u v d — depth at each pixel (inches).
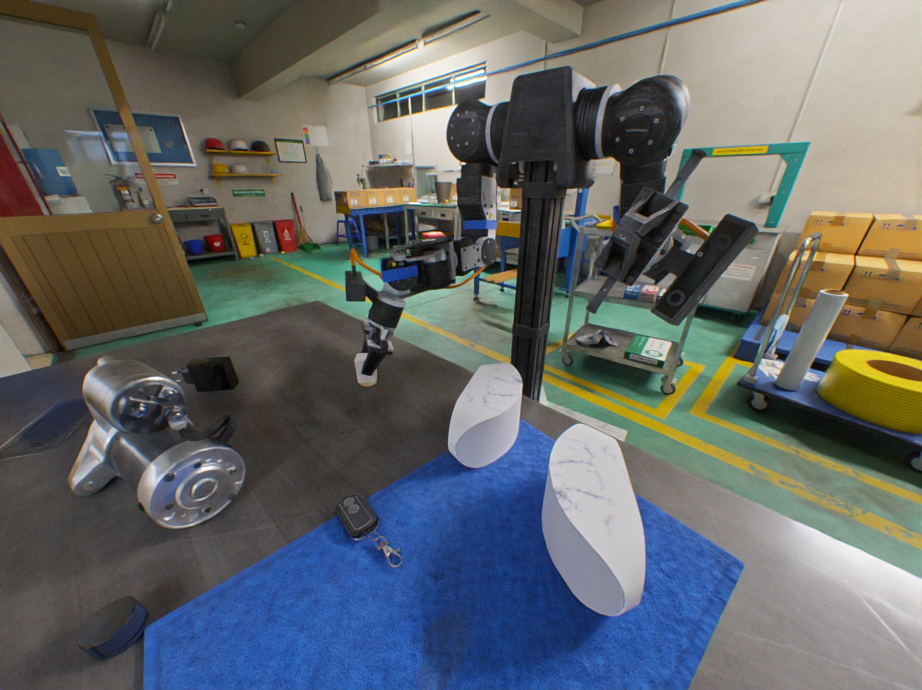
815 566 13.50
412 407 23.13
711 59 110.42
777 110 103.62
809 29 94.57
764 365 73.50
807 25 94.60
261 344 32.23
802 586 12.84
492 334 104.55
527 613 11.96
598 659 10.80
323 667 10.66
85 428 21.35
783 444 60.57
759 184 111.61
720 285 107.93
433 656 10.89
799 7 94.61
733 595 12.58
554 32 131.85
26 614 12.16
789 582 12.97
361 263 21.65
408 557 13.76
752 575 13.21
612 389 76.76
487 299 135.32
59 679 10.56
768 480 53.36
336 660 10.81
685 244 16.57
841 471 54.91
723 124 113.26
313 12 119.02
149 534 14.89
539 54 148.36
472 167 25.87
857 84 91.76
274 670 10.60
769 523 15.20
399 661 10.78
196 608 12.16
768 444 60.59
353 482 17.40
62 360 90.82
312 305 42.30
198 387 24.59
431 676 10.45
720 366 85.89
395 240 271.04
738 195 116.18
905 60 85.49
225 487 15.79
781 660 10.87
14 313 88.43
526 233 25.91
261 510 15.95
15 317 88.76
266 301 134.65
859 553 13.96
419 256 24.12
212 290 148.75
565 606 12.15
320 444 19.93
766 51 101.47
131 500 16.49
